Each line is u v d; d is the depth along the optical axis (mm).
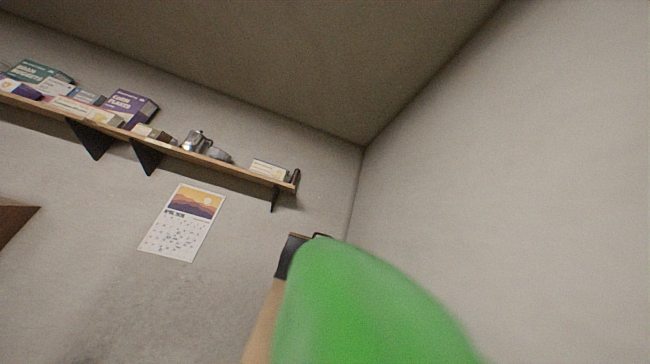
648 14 193
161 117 970
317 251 287
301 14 551
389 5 470
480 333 247
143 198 832
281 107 1070
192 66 941
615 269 163
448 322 151
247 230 897
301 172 1070
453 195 369
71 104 739
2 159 752
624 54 201
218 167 822
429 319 150
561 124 235
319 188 1066
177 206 852
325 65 702
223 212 896
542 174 238
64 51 955
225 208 905
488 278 259
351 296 143
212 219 871
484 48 421
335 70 711
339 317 125
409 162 589
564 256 195
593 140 203
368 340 108
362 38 567
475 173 336
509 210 261
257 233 904
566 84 244
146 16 723
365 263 231
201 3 608
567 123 230
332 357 103
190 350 709
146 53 947
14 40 911
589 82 222
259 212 939
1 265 657
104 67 980
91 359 638
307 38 619
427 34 508
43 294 660
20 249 682
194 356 706
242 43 715
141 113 884
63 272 691
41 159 785
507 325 222
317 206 1028
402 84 685
